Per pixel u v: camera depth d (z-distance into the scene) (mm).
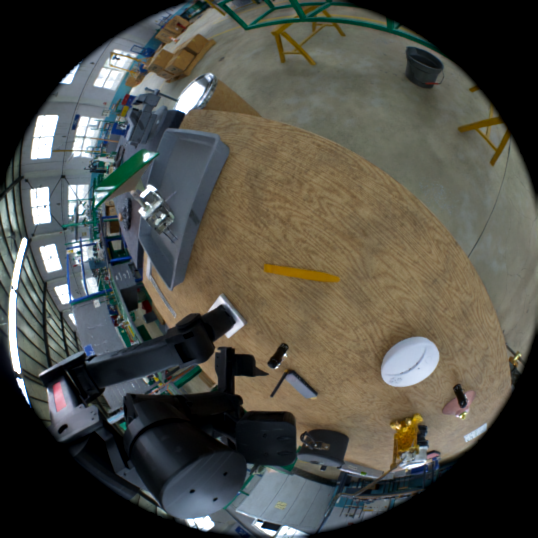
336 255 214
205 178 258
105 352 1212
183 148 327
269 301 285
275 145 219
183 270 381
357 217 189
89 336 1183
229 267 316
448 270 130
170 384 1111
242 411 127
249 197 263
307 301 249
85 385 97
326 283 229
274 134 214
